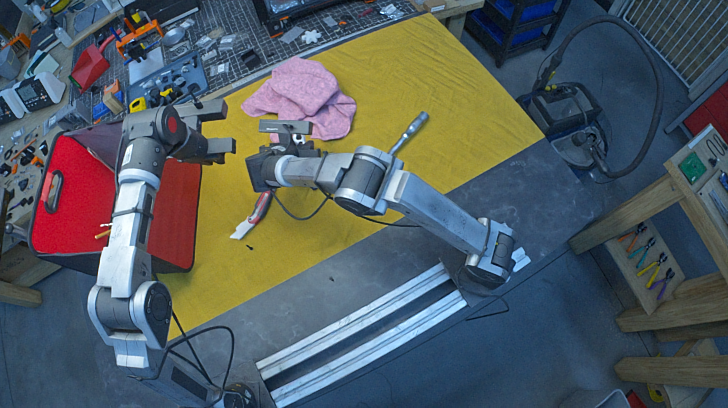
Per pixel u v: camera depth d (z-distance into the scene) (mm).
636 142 1916
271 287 759
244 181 864
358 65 1011
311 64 921
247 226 802
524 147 894
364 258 785
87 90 1176
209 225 818
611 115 1996
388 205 506
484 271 577
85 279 757
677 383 991
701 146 892
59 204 624
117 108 1094
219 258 785
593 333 1484
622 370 1337
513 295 1577
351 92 969
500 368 1445
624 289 1561
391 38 1057
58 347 1437
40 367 1379
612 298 1547
